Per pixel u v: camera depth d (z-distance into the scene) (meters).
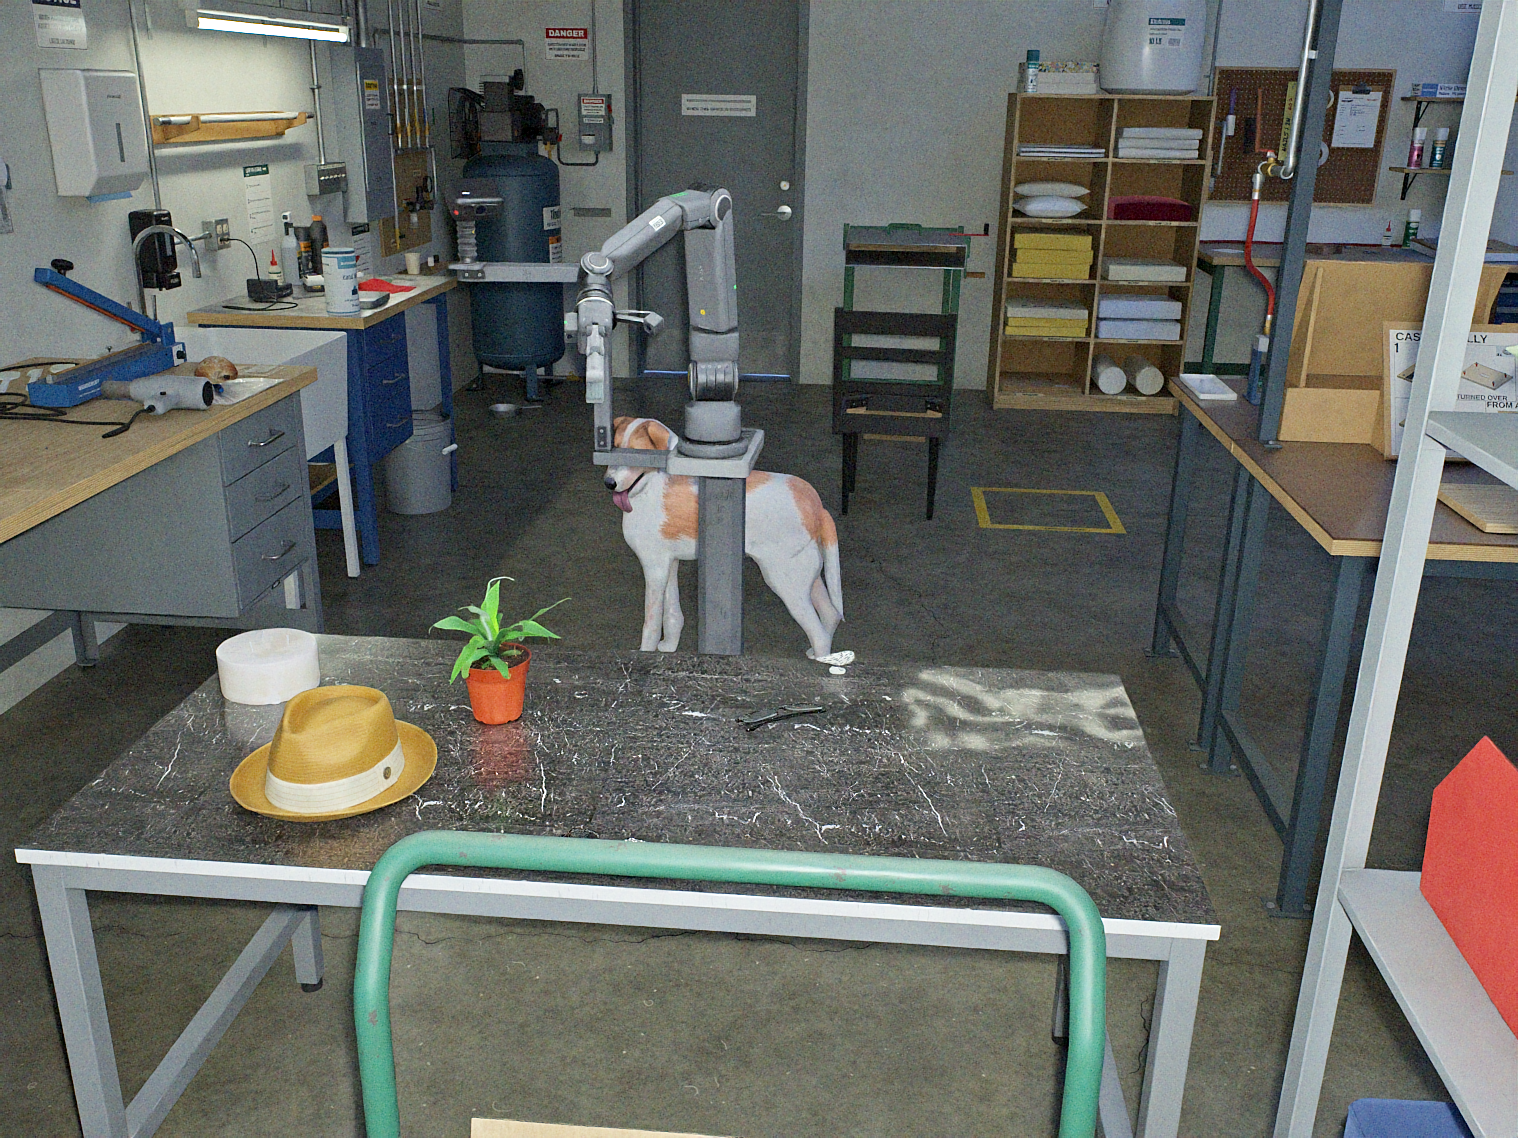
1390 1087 2.335
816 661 2.253
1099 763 1.926
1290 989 2.588
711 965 2.628
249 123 4.866
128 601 3.301
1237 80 7.091
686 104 7.533
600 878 1.625
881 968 2.628
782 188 7.636
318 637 2.314
